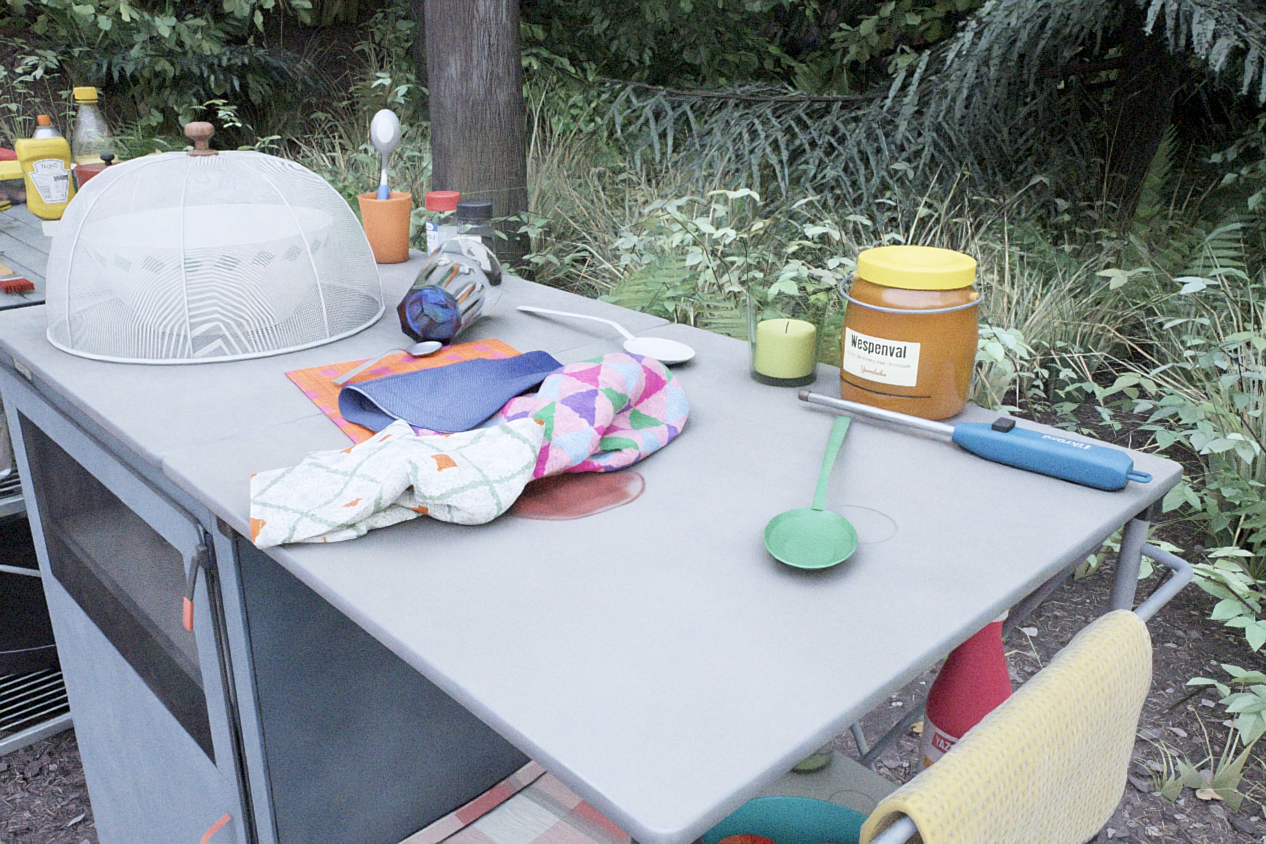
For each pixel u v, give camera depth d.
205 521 0.743
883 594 0.580
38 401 1.004
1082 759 0.609
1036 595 0.846
